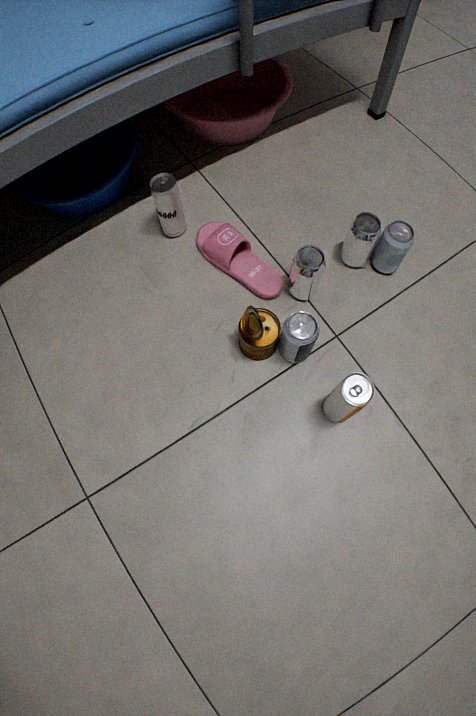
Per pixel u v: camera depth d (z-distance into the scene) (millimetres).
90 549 695
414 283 831
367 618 630
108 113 588
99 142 981
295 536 686
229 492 718
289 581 661
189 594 663
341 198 913
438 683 579
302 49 1128
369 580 652
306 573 664
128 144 908
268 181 940
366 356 785
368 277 841
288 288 824
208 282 857
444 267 841
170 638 638
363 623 628
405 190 915
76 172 987
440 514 679
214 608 653
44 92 531
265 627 637
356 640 619
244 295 842
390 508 690
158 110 1053
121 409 778
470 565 644
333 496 704
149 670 620
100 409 780
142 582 673
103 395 789
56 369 813
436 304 813
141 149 1002
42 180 957
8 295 880
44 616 657
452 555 653
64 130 569
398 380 765
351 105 1025
